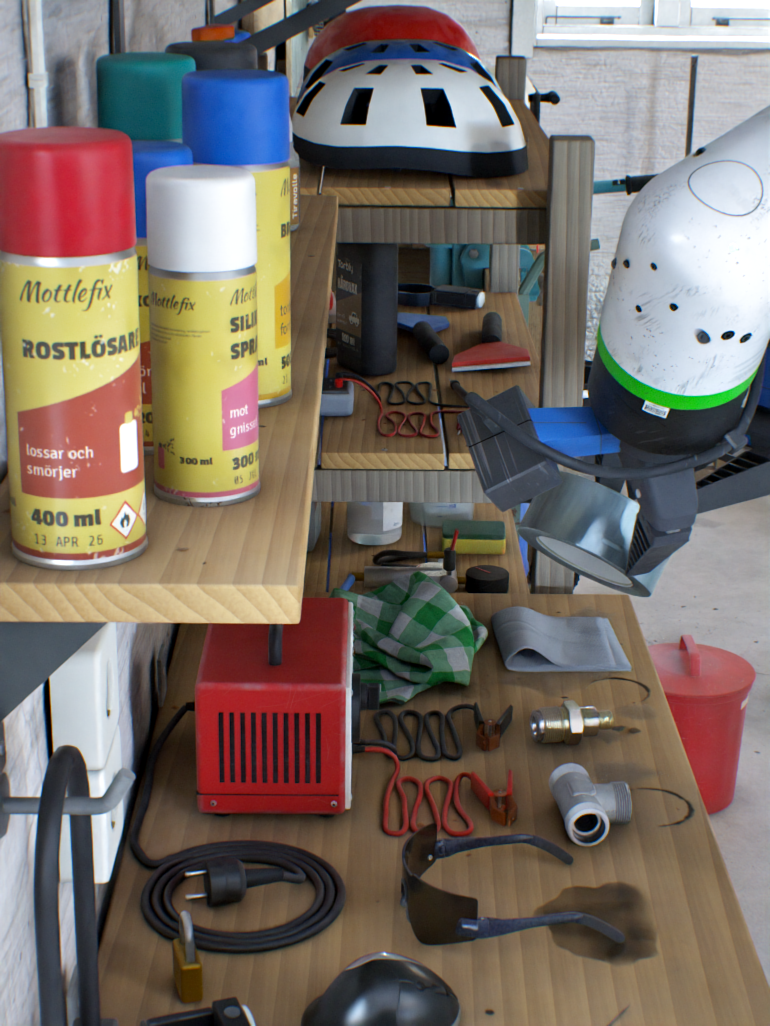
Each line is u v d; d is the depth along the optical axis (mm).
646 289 1070
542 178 2081
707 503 1380
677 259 1039
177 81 1182
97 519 872
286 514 957
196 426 952
